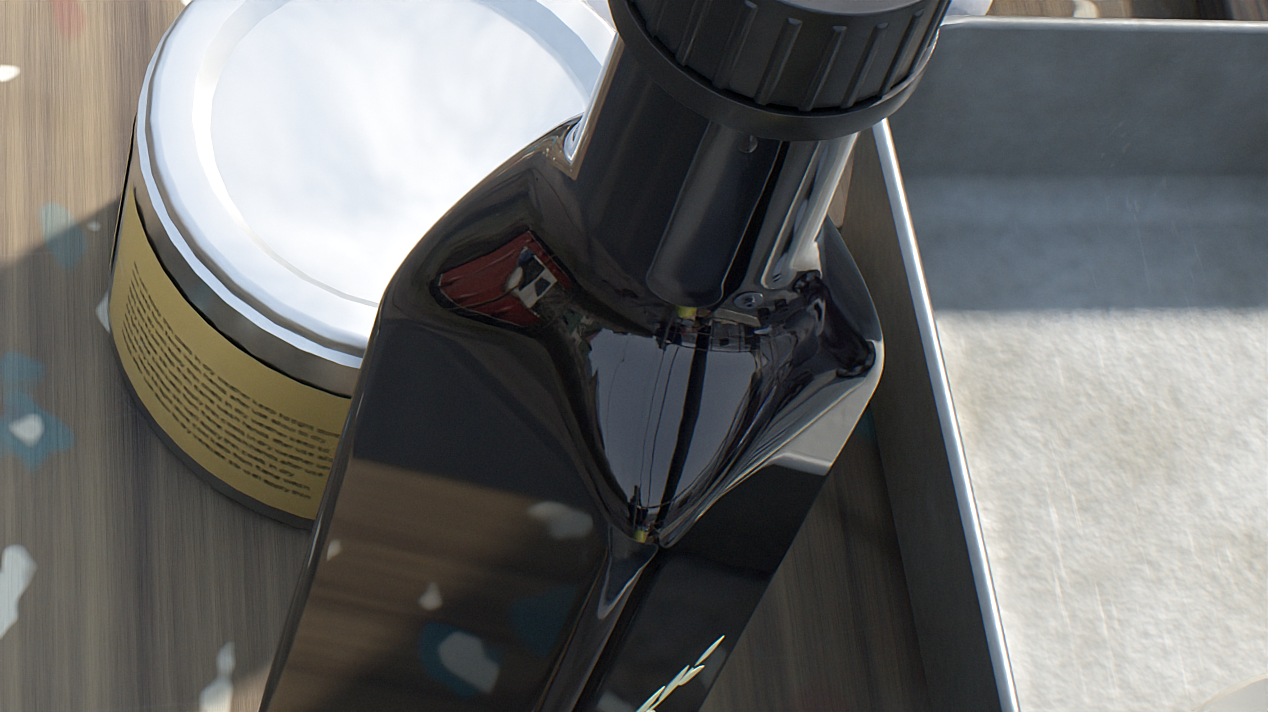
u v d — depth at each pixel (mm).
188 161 483
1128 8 592
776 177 323
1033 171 553
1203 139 551
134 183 495
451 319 359
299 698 437
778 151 320
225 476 505
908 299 495
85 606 498
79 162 549
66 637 494
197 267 477
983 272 547
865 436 529
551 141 360
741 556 383
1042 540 515
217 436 499
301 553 507
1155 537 517
